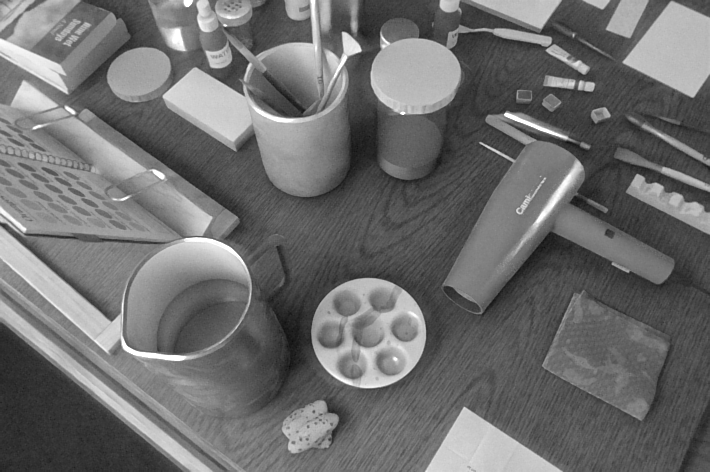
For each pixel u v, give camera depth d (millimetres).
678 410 620
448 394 634
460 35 871
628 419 617
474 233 665
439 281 694
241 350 497
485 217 667
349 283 670
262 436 620
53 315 688
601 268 696
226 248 507
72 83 837
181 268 551
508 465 600
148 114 820
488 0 890
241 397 574
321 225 733
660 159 763
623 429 613
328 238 724
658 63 836
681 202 714
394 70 642
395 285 668
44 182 561
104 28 829
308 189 730
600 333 653
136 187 671
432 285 692
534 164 671
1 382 1430
